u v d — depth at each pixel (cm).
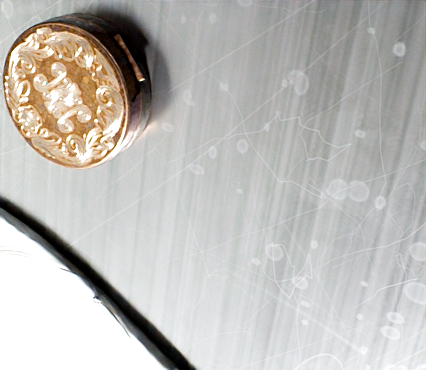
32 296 25.5
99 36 20.3
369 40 18.3
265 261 21.5
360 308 20.8
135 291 23.8
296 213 20.6
